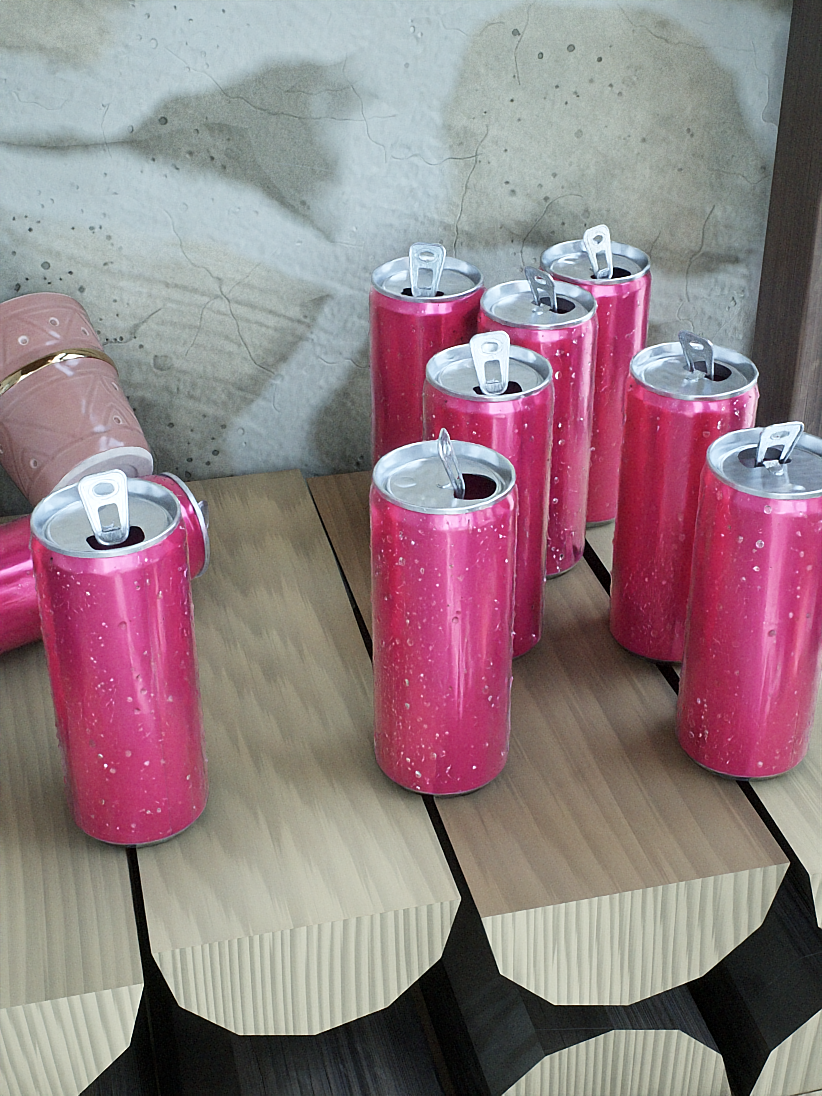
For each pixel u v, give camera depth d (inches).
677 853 23.89
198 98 29.91
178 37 29.27
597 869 23.60
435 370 26.31
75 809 23.91
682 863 23.70
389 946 23.25
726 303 34.86
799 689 24.33
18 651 28.30
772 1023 26.31
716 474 23.00
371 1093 24.26
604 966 23.91
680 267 34.14
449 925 23.32
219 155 30.55
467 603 22.96
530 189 32.42
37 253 30.68
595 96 31.74
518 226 32.77
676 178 33.06
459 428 25.45
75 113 29.52
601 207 32.99
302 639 28.58
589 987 24.07
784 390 33.17
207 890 23.26
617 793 25.03
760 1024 26.47
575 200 32.78
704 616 24.10
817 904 23.88
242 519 32.07
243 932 22.55
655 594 27.04
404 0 29.90
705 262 34.22
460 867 23.86
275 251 31.80
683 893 23.51
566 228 33.05
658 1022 25.52
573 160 32.32
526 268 28.02
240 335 32.53
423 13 30.11
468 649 23.39
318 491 33.03
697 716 24.98
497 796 24.98
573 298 28.82
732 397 25.25
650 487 26.12
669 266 34.06
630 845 24.04
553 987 23.88
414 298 28.34
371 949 23.19
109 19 28.82
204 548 29.16
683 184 33.17
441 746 24.25
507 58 30.93
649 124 32.32
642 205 33.19
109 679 22.20
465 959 27.43
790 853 24.20
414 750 24.40
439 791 24.71
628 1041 25.34
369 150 31.21
